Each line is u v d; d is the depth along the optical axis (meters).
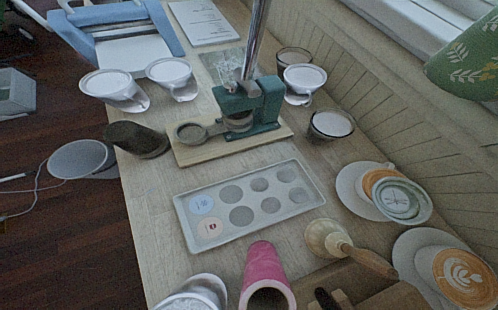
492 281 0.245
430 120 0.279
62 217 0.947
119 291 0.818
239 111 0.280
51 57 1.498
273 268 0.186
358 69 0.369
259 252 0.237
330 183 0.355
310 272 0.285
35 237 0.899
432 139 0.305
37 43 1.571
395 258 0.286
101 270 0.850
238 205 0.323
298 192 0.335
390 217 0.256
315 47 0.452
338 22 0.329
